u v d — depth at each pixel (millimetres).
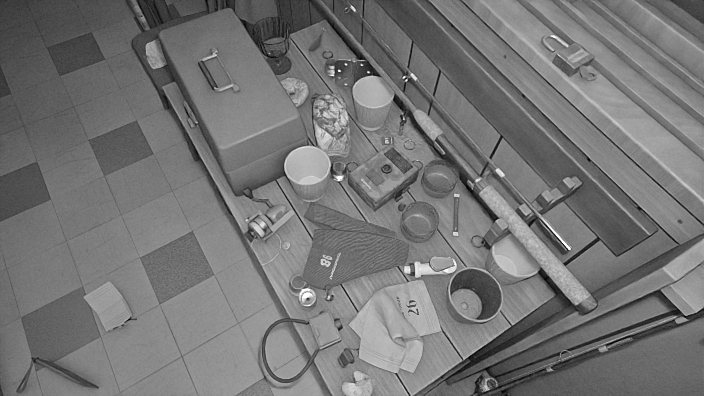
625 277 696
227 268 1844
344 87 1239
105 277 1819
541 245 647
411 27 944
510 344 997
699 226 586
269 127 938
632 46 642
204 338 1714
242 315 1756
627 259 757
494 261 896
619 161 644
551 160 765
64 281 1810
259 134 934
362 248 994
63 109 2206
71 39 2421
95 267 1838
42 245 1879
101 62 2351
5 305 1764
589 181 713
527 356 1263
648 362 837
